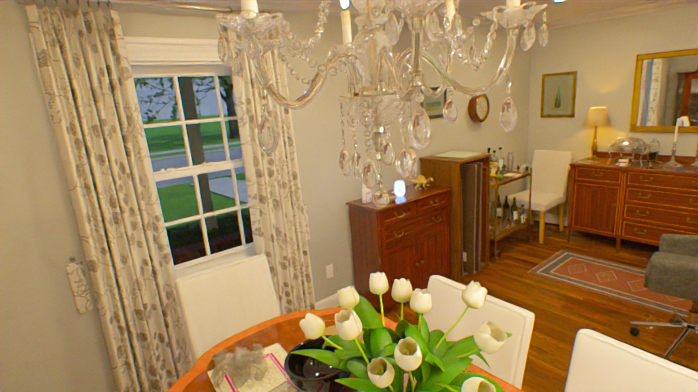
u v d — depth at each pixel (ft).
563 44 15.155
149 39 7.360
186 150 8.508
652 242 12.869
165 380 8.131
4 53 6.237
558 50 15.335
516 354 4.695
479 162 12.796
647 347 8.864
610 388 3.994
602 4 12.569
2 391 6.842
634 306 10.481
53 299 7.113
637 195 12.908
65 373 7.398
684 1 12.216
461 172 12.177
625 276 12.058
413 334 3.392
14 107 6.404
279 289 9.534
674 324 8.730
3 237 6.553
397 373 3.253
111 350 7.413
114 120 6.930
